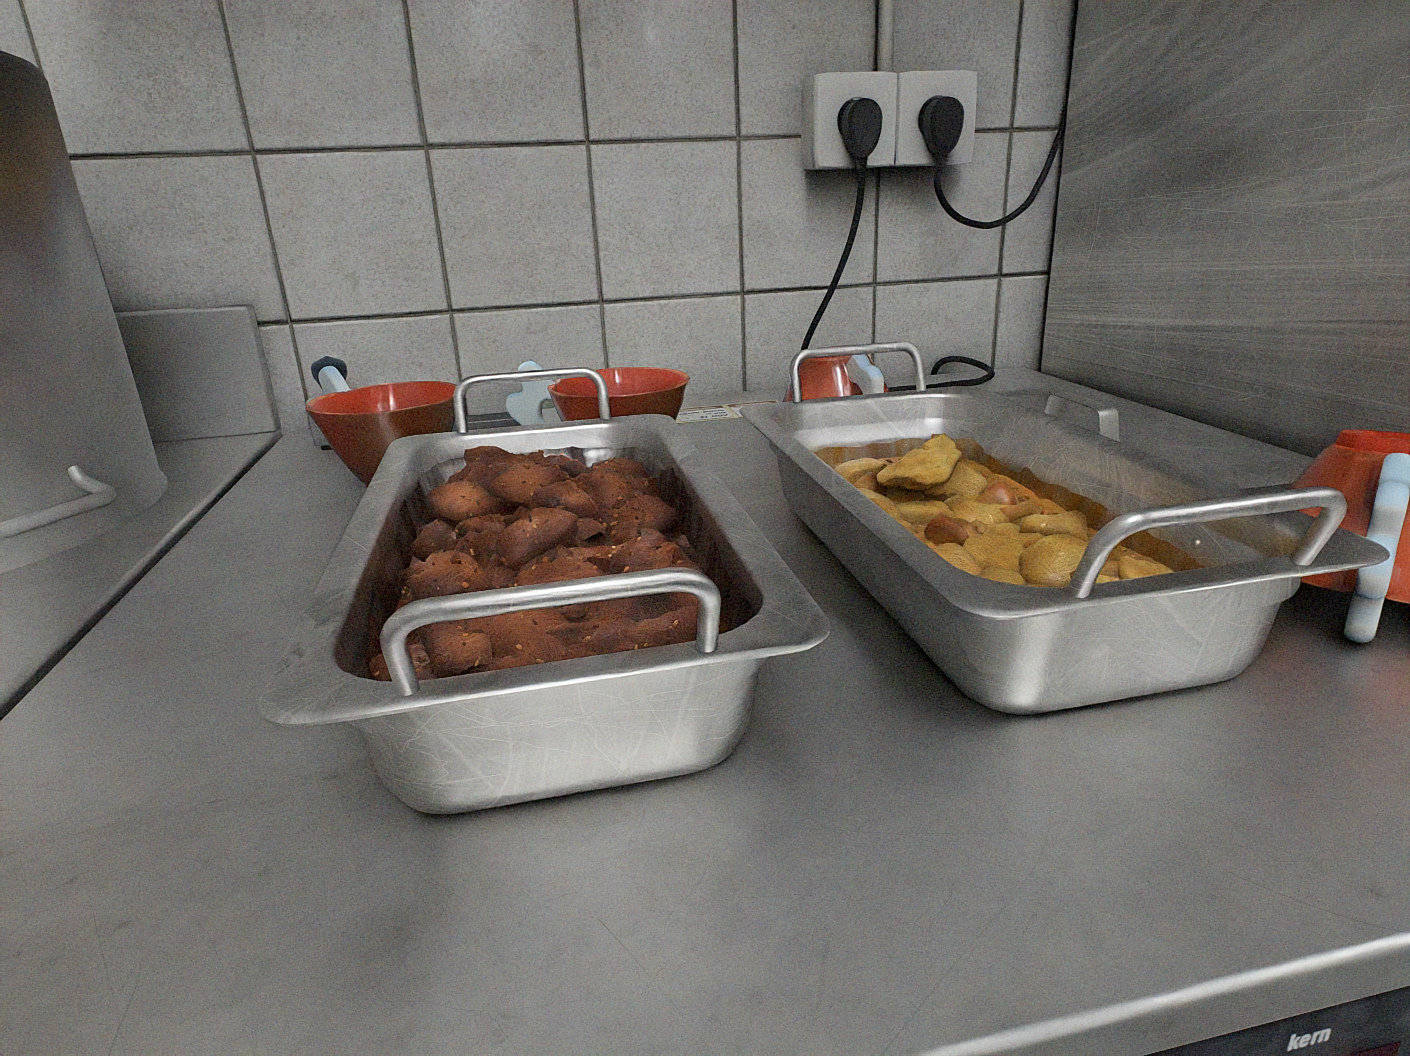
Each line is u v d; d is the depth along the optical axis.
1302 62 0.622
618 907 0.252
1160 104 0.760
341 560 0.343
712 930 0.243
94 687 0.385
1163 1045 0.221
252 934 0.249
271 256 0.791
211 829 0.292
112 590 0.488
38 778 0.323
